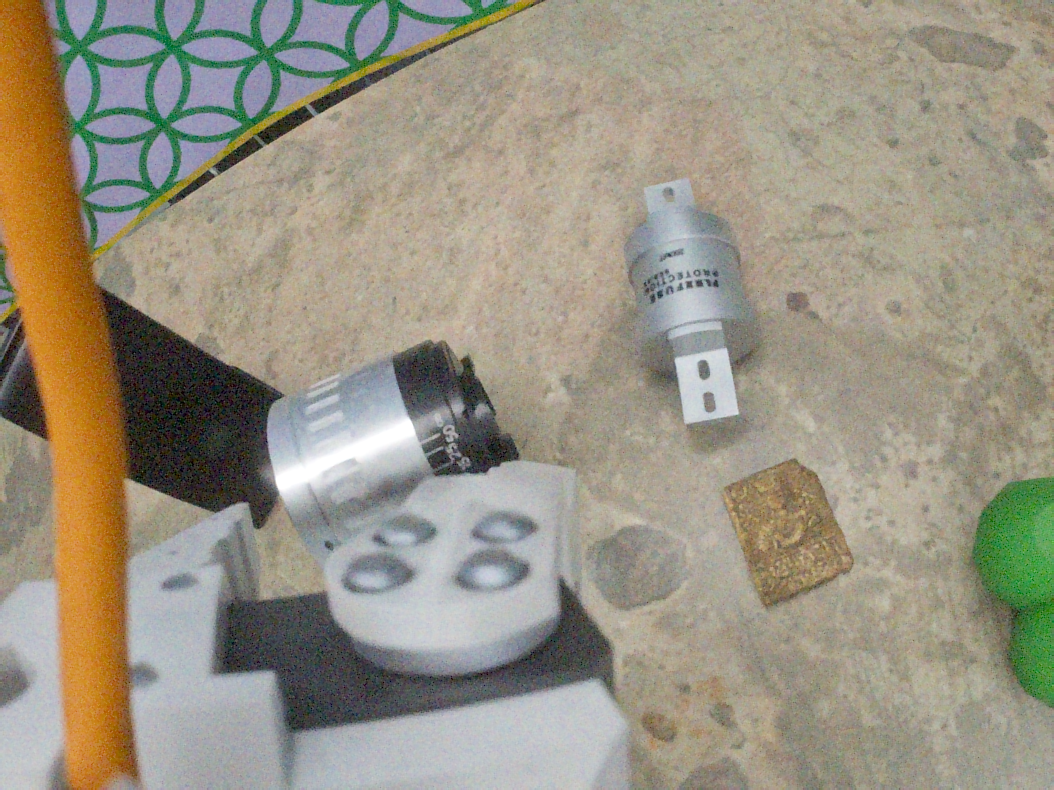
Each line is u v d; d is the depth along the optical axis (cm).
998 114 17.2
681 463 17.3
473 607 5.4
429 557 6.4
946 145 17.5
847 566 14.6
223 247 26.1
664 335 15.9
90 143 24.6
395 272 22.5
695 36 21.9
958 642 13.5
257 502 20.2
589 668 5.6
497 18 25.3
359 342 22.0
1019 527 11.5
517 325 20.3
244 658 6.1
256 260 25.1
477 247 21.7
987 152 17.0
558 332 19.8
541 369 19.6
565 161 21.8
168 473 17.2
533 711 5.2
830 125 19.0
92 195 26.7
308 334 22.9
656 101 21.4
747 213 19.0
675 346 16.0
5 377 13.5
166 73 23.7
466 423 14.6
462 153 23.4
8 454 27.5
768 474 15.9
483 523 6.8
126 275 28.1
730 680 15.1
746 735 14.5
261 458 19.8
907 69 18.7
